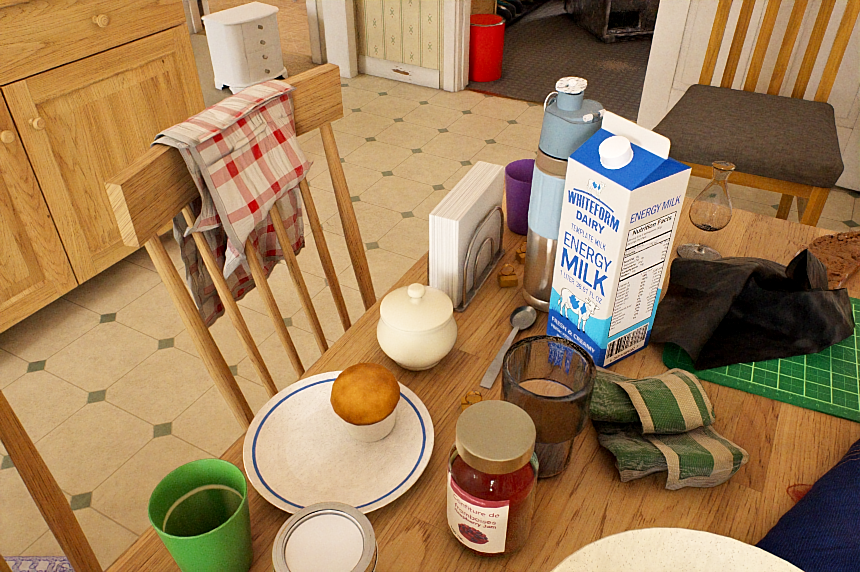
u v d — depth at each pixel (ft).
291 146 3.137
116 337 6.372
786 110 6.375
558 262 2.431
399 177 8.839
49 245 6.063
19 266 5.883
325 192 8.529
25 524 4.821
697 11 8.562
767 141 5.932
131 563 1.897
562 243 2.376
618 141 2.095
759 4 8.121
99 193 6.353
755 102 6.527
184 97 6.904
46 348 6.256
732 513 2.021
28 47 5.415
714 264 2.620
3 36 5.233
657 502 2.049
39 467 2.387
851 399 2.369
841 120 8.203
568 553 1.917
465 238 2.628
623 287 2.277
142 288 6.966
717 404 2.361
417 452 2.132
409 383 2.440
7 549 4.671
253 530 1.975
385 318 2.376
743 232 3.225
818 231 3.230
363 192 8.529
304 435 2.222
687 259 2.718
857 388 2.411
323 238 3.618
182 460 5.248
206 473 1.835
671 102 9.293
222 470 1.826
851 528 1.914
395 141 9.684
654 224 2.187
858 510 1.953
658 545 1.622
